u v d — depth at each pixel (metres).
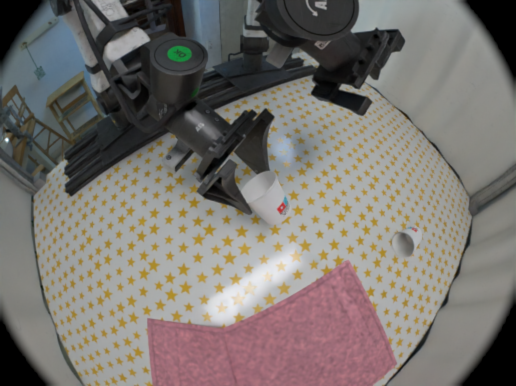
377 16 0.431
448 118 0.428
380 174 0.450
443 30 0.259
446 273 0.326
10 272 0.165
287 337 0.281
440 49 0.318
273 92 0.565
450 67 0.321
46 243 0.309
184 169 0.425
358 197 0.416
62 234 0.328
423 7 0.261
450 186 0.455
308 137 0.486
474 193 0.422
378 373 0.230
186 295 0.310
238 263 0.343
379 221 0.391
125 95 0.194
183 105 0.191
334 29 0.091
